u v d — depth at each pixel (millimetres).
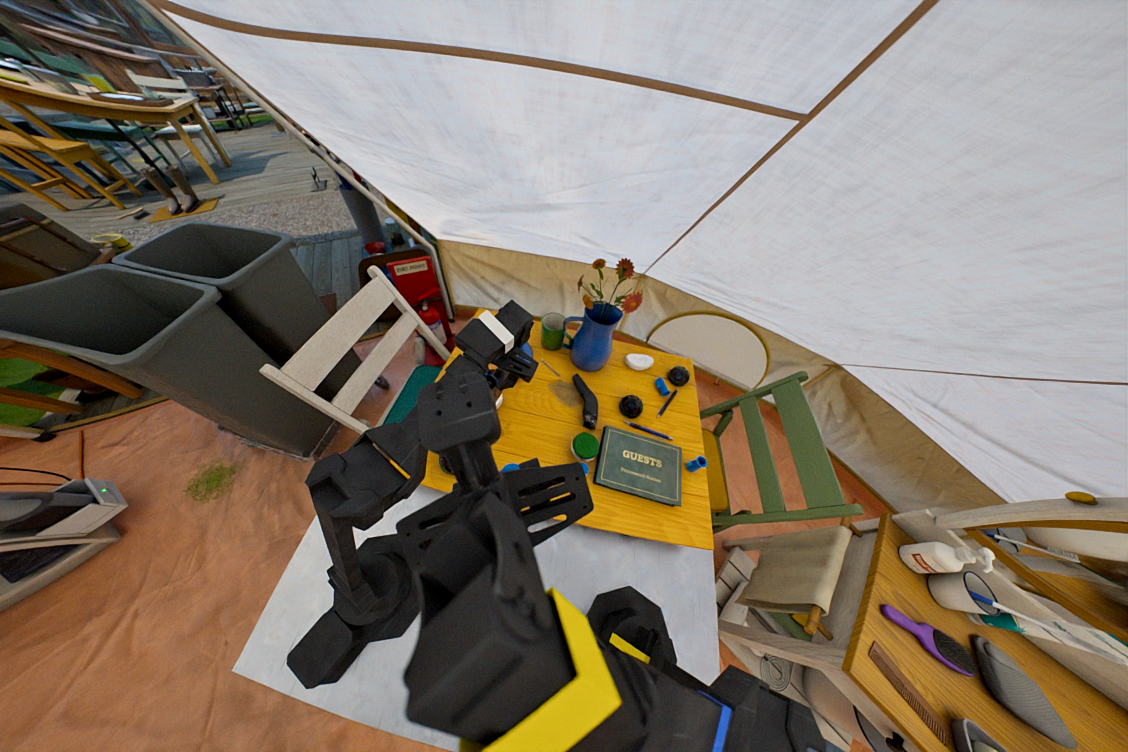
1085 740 384
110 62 2754
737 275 802
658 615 549
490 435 161
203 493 968
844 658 431
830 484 564
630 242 872
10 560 685
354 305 663
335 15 208
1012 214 219
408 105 344
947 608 473
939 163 223
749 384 1604
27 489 838
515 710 78
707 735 142
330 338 608
